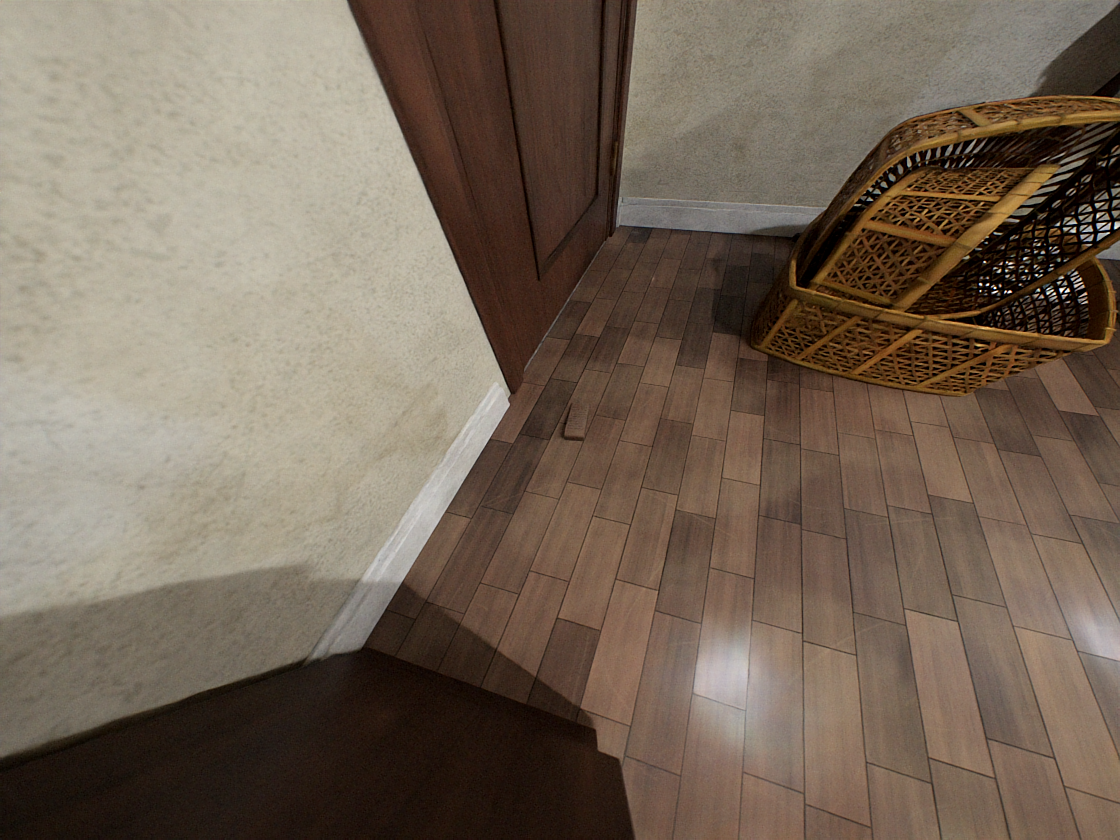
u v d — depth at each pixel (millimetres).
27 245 162
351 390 369
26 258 163
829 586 542
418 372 466
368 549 486
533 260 707
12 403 172
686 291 1028
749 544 586
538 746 370
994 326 815
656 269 1107
